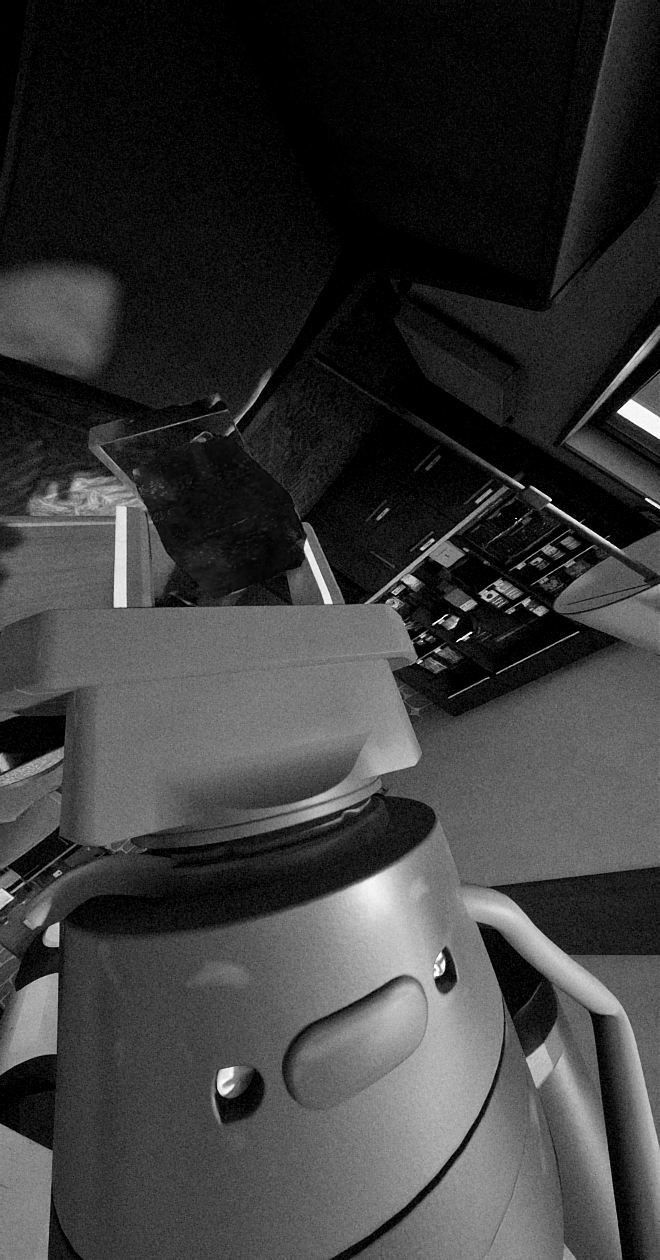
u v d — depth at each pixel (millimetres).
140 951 54
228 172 315
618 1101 68
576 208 325
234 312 416
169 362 421
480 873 1467
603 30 201
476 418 1877
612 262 517
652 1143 63
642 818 1206
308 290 474
